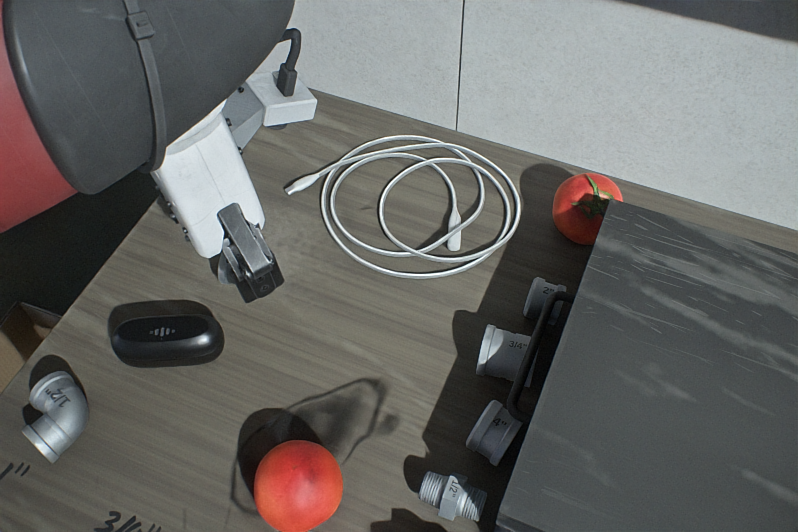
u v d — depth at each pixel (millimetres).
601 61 601
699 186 657
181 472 531
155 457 538
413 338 590
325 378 571
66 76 214
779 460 451
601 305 513
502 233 642
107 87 223
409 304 608
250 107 484
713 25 541
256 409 558
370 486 524
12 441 546
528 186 677
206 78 250
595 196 605
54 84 213
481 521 509
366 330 594
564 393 477
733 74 564
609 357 489
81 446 543
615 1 557
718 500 436
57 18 210
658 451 453
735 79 566
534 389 564
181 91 244
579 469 447
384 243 643
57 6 210
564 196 608
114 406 561
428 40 655
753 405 471
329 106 739
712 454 453
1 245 1783
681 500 436
